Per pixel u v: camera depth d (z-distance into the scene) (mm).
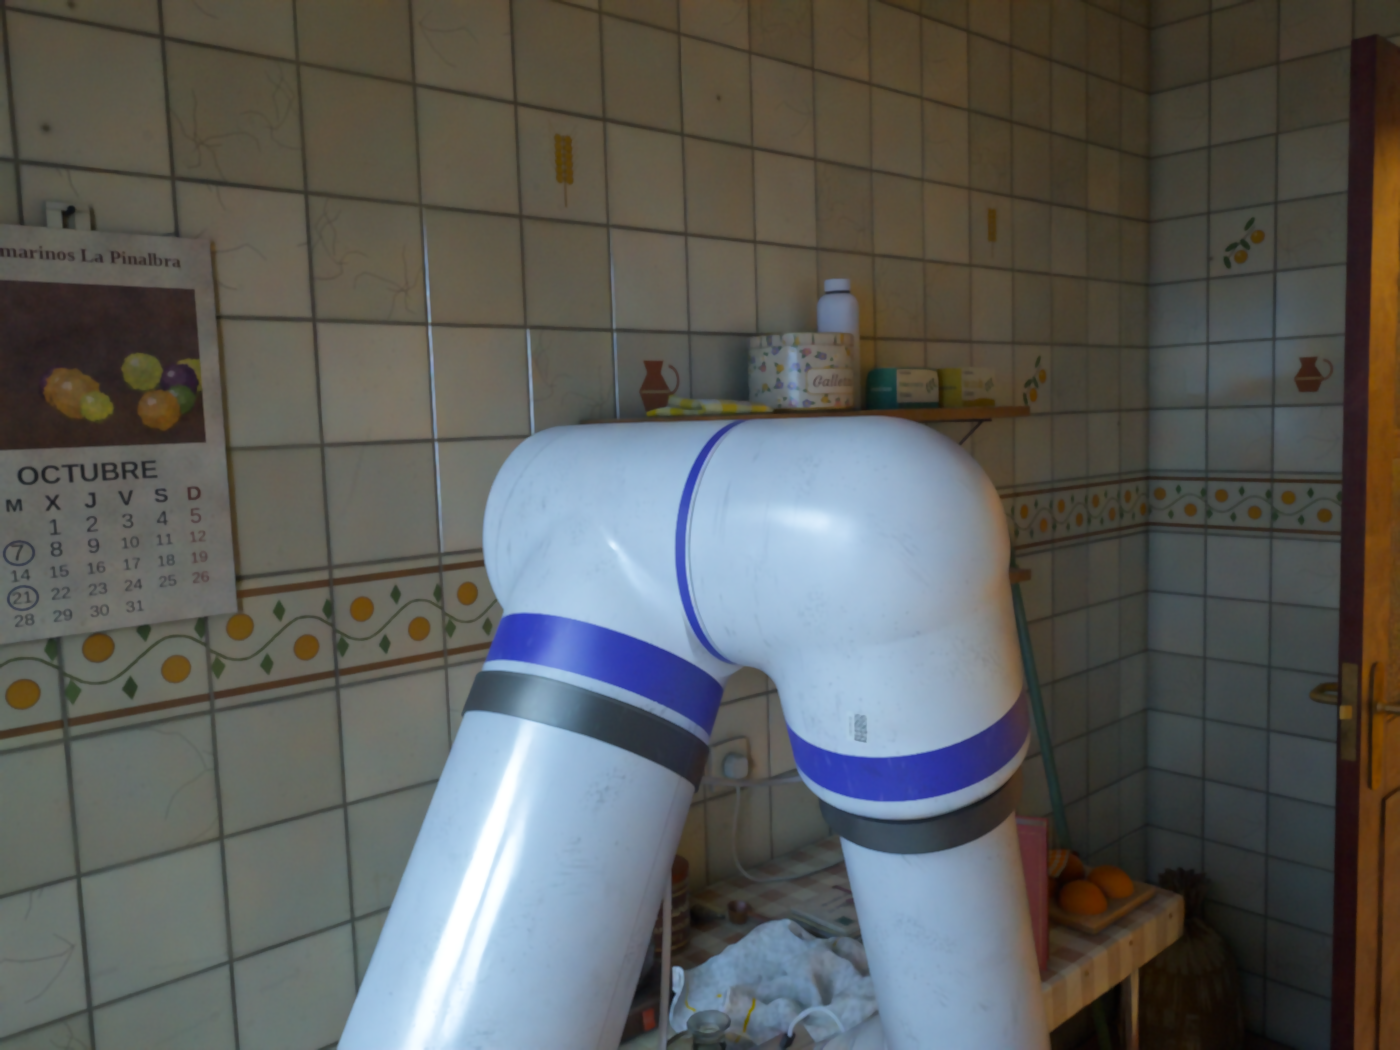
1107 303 2613
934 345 2179
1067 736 2584
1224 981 2488
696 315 1767
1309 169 2456
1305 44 2441
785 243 1893
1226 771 2706
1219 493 2661
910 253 2116
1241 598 2645
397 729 1456
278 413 1334
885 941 626
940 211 2172
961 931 604
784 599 533
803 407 1707
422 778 1484
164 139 1236
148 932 1263
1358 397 1675
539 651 571
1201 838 2768
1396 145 1692
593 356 1637
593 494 602
